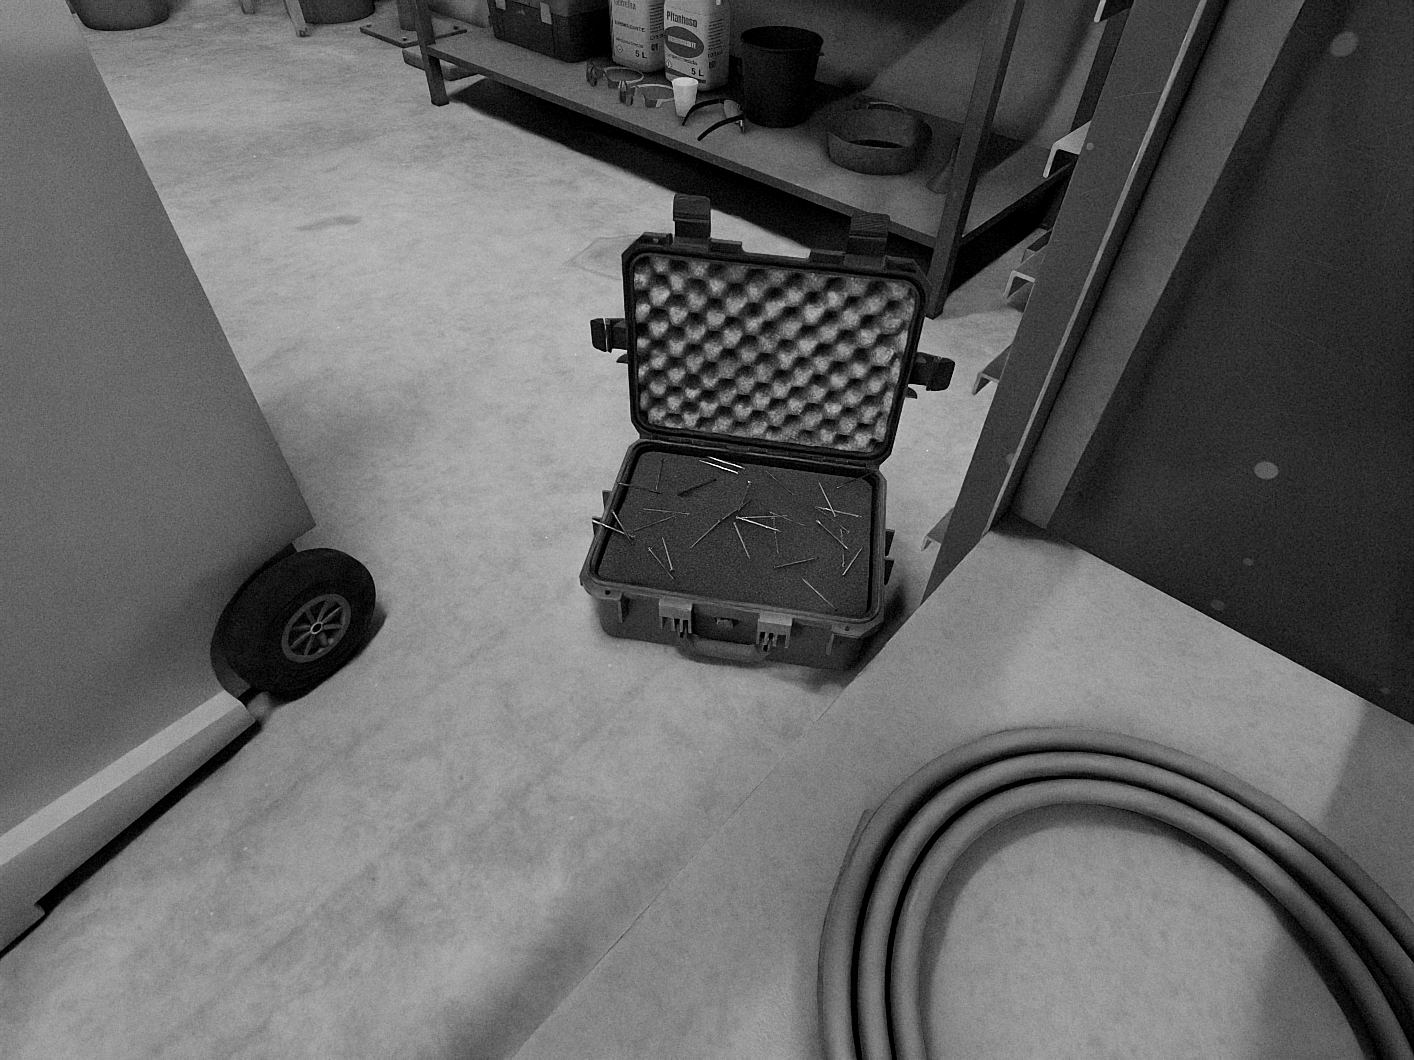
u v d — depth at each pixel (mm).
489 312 1734
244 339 1639
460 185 2187
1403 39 357
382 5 3459
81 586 771
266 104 2586
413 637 1127
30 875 816
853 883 351
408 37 3071
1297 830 374
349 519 1286
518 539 1264
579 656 1111
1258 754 426
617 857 918
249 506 895
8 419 662
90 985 815
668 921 360
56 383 681
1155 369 513
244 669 948
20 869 804
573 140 2433
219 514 867
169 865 900
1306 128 397
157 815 940
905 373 1085
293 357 1598
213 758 992
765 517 1137
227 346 796
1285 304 444
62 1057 771
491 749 1009
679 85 2032
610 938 857
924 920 342
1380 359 428
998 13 1337
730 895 368
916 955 332
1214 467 521
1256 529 525
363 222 2018
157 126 2432
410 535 1265
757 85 1988
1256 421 488
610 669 1097
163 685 896
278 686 1001
